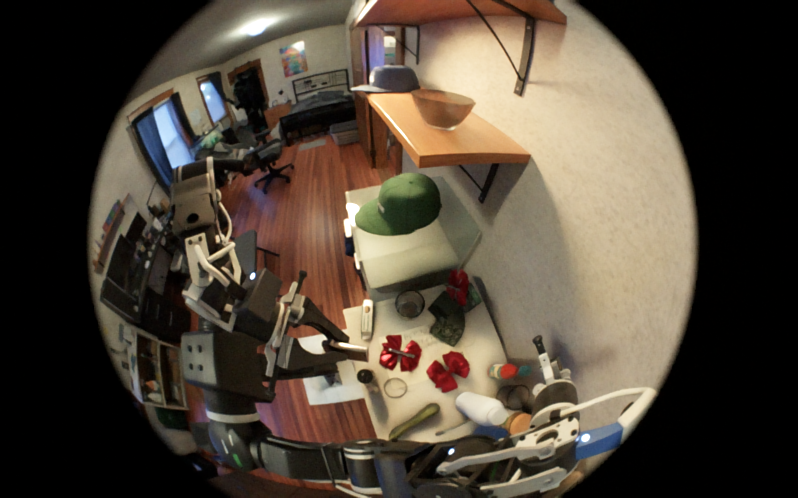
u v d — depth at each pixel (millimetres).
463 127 348
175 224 122
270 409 877
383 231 520
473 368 464
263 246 1738
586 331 216
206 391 126
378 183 2238
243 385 175
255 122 3788
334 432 843
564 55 104
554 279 314
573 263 259
